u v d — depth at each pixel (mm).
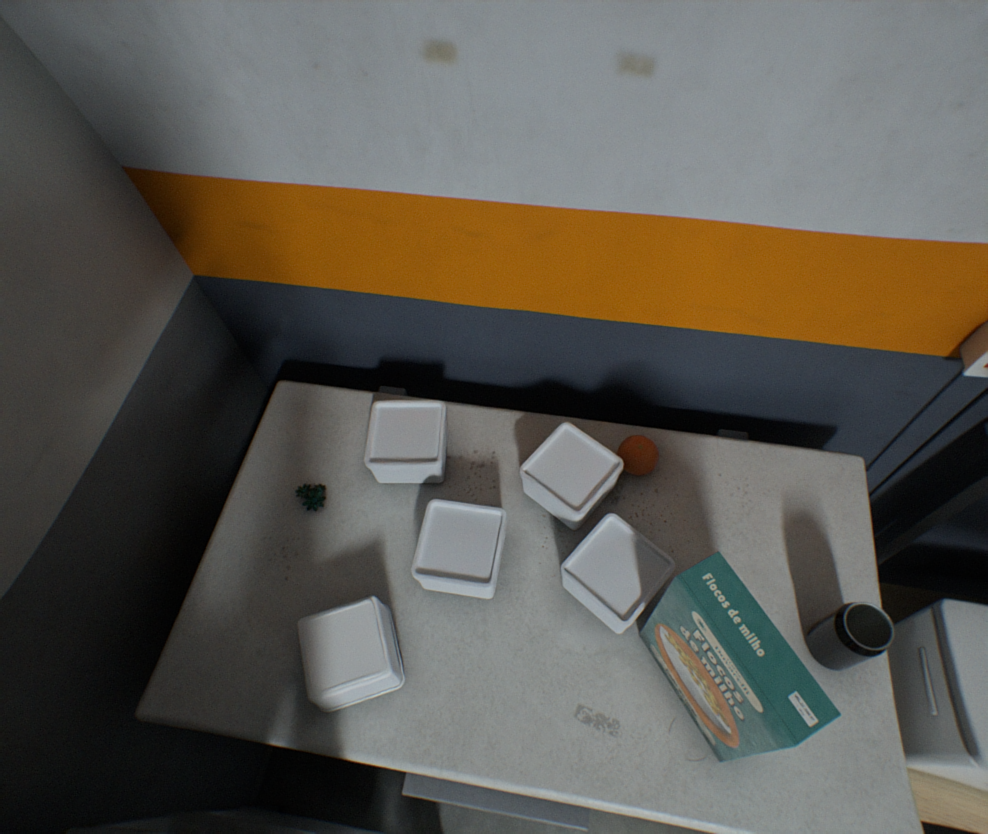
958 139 646
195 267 1019
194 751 1230
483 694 842
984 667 1172
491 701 838
